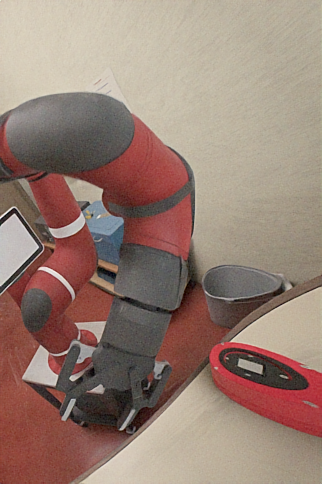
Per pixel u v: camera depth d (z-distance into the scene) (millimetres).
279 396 234
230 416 279
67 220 600
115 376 226
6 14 978
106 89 864
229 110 617
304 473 244
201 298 1146
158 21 626
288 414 245
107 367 225
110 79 804
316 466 245
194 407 303
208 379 318
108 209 230
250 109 598
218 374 272
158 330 189
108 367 223
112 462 320
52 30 850
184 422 298
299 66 545
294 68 548
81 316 1952
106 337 226
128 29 673
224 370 266
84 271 644
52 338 715
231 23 563
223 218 810
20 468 1093
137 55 686
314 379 236
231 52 575
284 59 549
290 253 743
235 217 770
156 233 182
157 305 185
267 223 719
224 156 678
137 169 142
